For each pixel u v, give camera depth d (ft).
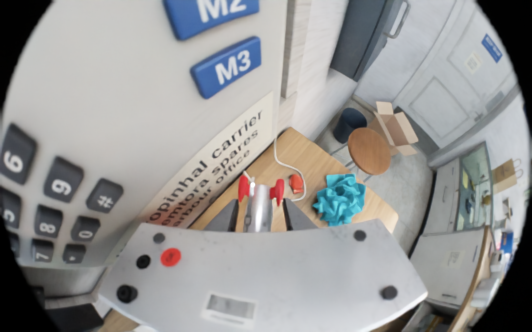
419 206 3.732
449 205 2.427
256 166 1.344
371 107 5.162
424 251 2.412
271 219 0.380
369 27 0.727
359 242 0.165
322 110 2.517
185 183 0.284
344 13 0.755
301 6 0.400
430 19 1.137
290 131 1.479
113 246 0.181
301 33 0.541
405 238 3.373
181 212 0.341
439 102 2.781
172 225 0.341
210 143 0.271
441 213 2.640
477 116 1.516
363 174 4.320
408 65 2.826
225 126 0.275
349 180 1.203
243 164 0.470
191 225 1.151
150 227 0.191
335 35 0.937
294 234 0.193
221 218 0.330
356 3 0.621
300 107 1.500
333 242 0.173
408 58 2.661
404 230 3.488
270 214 0.381
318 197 1.158
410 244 3.257
